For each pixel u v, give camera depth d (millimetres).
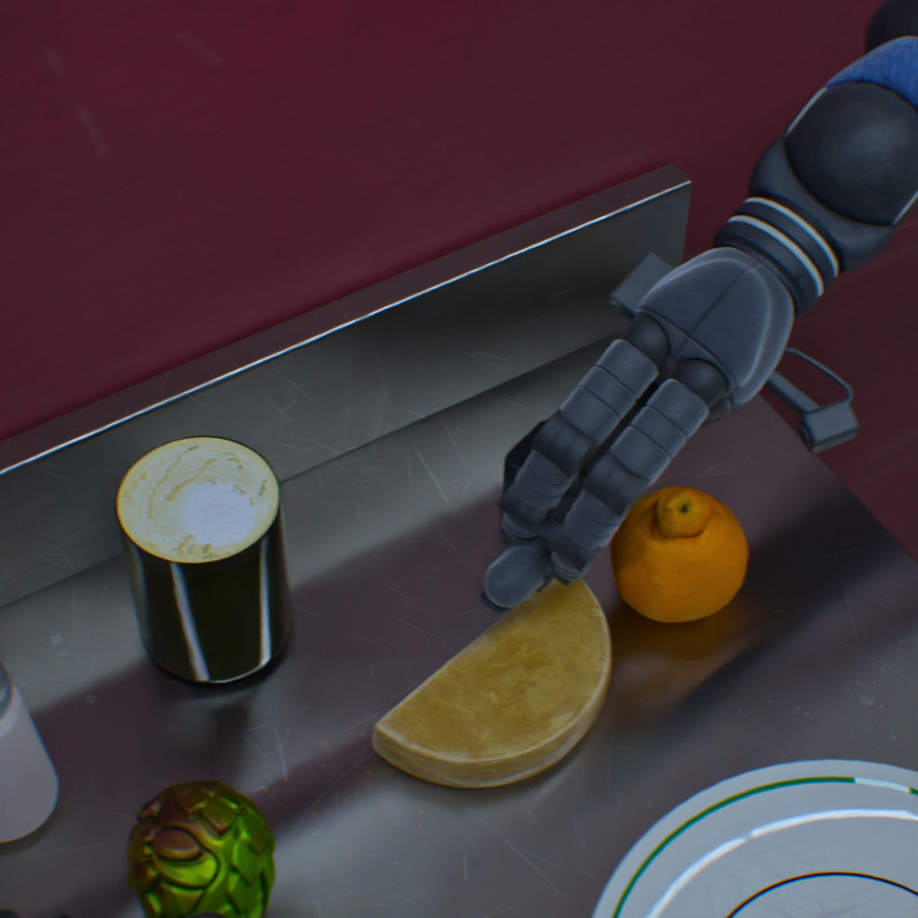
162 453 975
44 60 845
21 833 940
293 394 1054
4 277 918
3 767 903
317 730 995
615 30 1035
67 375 985
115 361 998
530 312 1119
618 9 1025
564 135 1070
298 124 957
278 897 932
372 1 928
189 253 975
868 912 924
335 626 1037
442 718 968
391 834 956
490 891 937
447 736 962
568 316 1142
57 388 988
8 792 916
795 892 931
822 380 1403
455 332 1094
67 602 1043
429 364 1101
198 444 980
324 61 938
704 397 920
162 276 976
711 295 922
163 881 876
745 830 945
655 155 1125
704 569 999
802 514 1092
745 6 1079
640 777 980
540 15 997
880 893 931
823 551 1075
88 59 859
